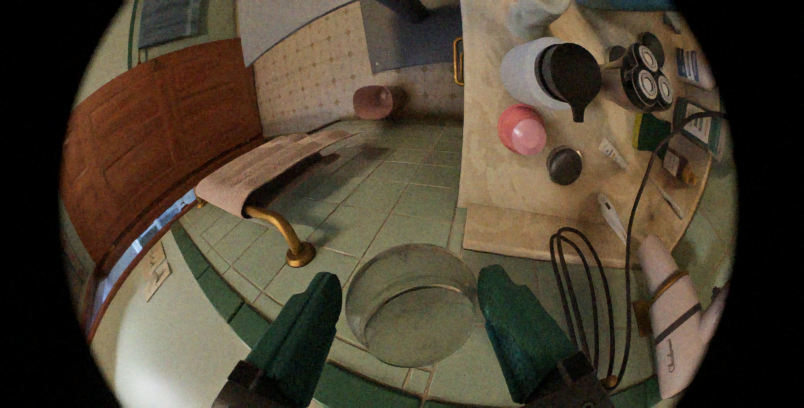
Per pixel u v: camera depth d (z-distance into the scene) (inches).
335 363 6.09
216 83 36.56
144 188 22.02
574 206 10.34
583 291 6.84
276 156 16.07
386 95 41.61
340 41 36.79
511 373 2.05
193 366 4.11
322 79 44.28
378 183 17.74
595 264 7.82
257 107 56.07
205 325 6.48
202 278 8.78
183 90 26.47
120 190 13.39
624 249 7.34
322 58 40.63
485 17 6.66
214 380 4.09
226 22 33.19
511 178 11.39
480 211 12.51
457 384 5.11
